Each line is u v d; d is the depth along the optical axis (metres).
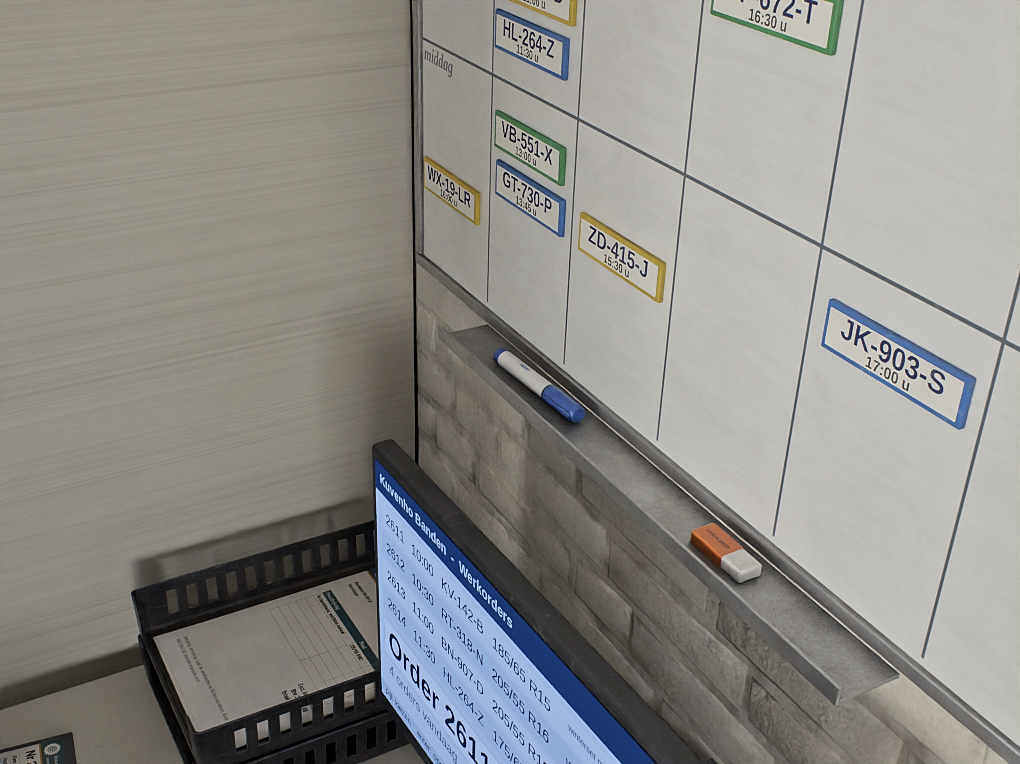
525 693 0.972
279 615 1.466
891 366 0.785
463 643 1.058
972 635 0.782
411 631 1.161
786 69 0.818
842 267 0.812
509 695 1.000
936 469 0.778
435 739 1.174
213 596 1.559
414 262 1.509
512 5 1.113
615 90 0.999
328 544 1.522
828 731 0.963
